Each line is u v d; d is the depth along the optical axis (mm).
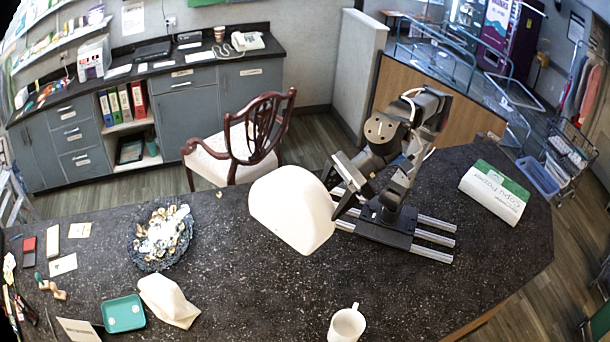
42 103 1601
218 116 2356
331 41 2833
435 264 973
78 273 773
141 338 681
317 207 672
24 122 1535
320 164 2729
